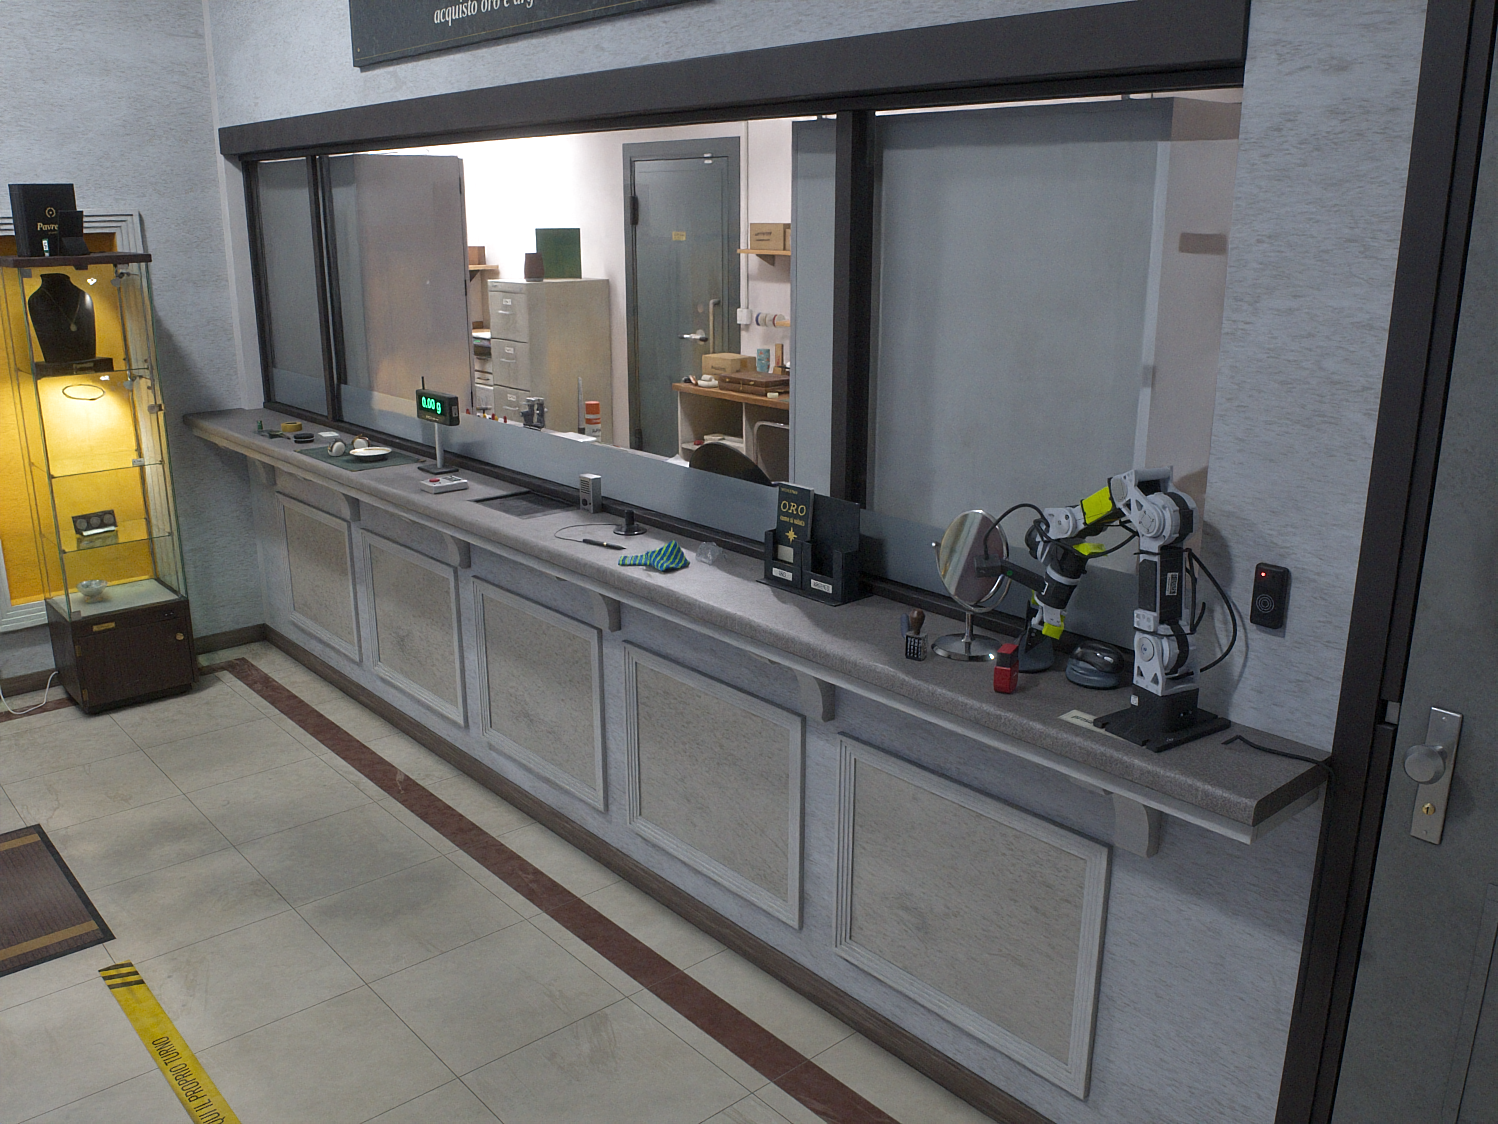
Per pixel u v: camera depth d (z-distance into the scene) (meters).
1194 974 2.122
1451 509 1.676
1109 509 1.971
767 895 2.987
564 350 8.005
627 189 7.808
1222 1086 2.118
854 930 2.778
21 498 4.710
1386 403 1.707
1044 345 2.320
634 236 7.853
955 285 2.451
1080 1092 2.341
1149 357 2.160
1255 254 1.816
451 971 3.045
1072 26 1.959
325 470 3.952
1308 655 1.867
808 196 2.706
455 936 3.193
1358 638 1.797
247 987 2.974
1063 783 2.263
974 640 2.301
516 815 3.833
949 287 2.463
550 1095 2.616
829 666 2.325
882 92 2.341
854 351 2.621
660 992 2.966
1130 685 2.136
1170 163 2.068
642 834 3.342
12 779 4.054
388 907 3.324
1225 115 2.149
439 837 3.697
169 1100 2.586
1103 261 2.194
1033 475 2.394
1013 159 2.295
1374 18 1.629
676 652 3.100
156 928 3.216
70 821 3.777
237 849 3.621
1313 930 1.888
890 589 2.594
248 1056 2.728
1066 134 2.202
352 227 4.354
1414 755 1.701
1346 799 1.853
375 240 4.319
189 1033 2.802
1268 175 1.779
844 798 2.707
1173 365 2.201
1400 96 1.624
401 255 4.393
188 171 4.786
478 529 3.254
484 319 9.425
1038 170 2.260
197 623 5.179
